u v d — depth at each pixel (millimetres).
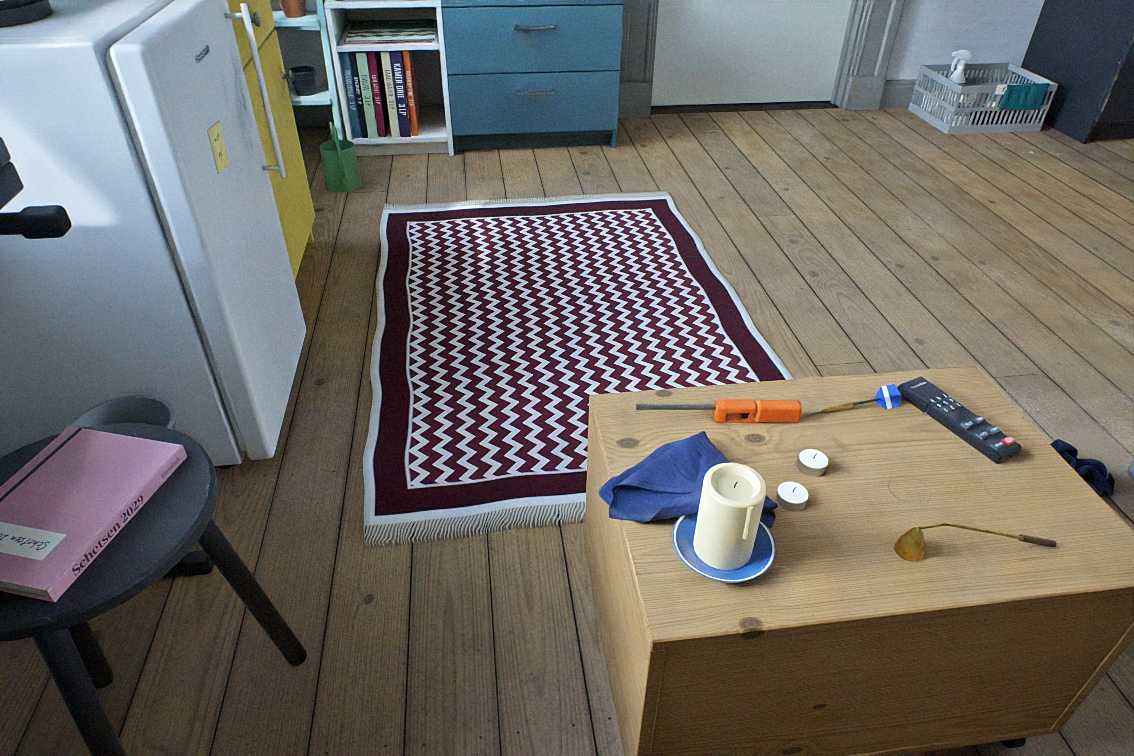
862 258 2328
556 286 2155
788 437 1043
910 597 832
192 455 914
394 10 2987
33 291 1236
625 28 3136
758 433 1049
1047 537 904
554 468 1559
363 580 1338
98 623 1261
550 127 2955
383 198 2642
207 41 1305
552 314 2035
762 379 1806
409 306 2052
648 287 2156
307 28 2928
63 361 1321
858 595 834
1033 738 1123
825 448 1026
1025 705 1001
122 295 1262
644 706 862
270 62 1923
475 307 2059
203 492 865
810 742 980
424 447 1606
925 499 952
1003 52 3457
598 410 1085
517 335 1952
